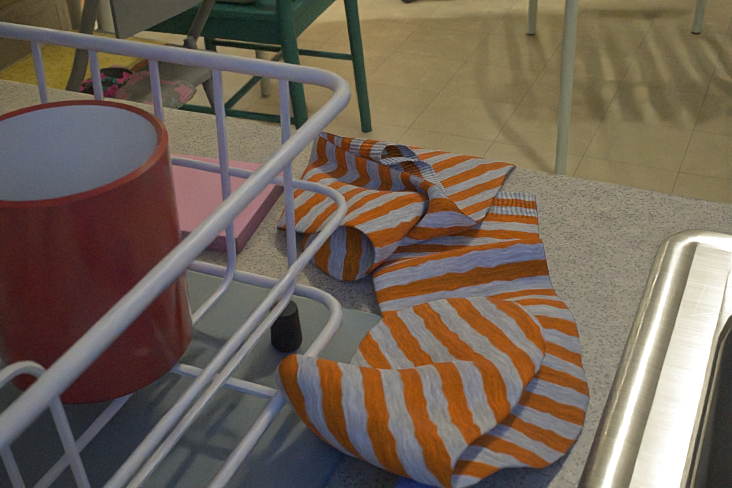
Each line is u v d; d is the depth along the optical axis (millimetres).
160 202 355
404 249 508
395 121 2670
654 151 2485
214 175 562
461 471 338
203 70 1858
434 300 465
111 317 255
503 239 513
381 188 545
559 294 476
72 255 337
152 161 346
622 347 442
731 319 454
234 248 440
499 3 3382
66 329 353
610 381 424
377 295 470
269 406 373
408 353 426
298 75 382
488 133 2595
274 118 2248
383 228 481
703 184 2344
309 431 396
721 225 521
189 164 428
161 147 354
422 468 331
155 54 405
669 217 529
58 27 3111
